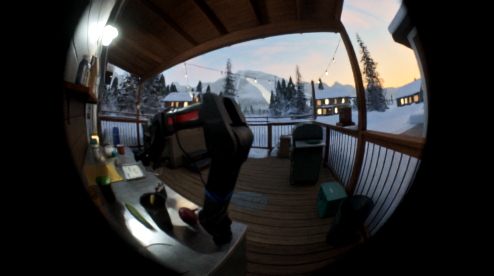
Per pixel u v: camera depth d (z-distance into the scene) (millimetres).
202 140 3198
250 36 1453
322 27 1095
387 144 362
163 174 1726
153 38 1508
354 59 916
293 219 809
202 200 1236
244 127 221
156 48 1886
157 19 1194
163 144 293
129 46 1549
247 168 2588
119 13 527
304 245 342
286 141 3182
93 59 206
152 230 99
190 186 1570
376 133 545
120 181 243
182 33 1559
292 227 676
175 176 1792
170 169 2042
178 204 308
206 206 185
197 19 1393
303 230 573
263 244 485
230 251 120
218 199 165
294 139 1744
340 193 726
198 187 1586
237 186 1755
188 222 199
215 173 184
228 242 155
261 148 4115
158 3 915
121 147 557
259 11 1293
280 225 750
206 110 185
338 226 291
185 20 1371
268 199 1330
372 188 447
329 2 874
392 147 287
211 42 1710
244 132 202
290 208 1037
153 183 395
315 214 773
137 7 791
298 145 1434
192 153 2529
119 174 291
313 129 1650
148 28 1305
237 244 160
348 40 948
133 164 479
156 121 268
